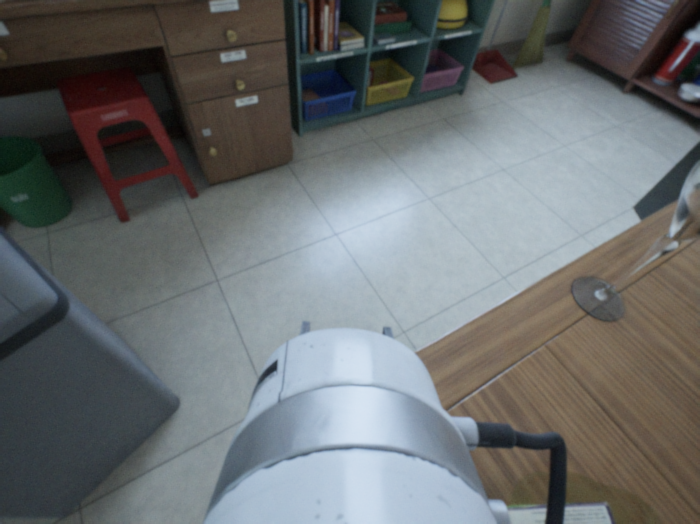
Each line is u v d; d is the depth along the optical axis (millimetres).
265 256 1383
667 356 433
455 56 2187
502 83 2415
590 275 500
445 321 1278
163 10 1008
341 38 1630
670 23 2115
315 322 1233
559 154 1968
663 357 432
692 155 1462
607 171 1911
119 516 875
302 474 73
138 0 948
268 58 1257
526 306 459
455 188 1721
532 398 388
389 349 140
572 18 2783
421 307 1305
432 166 1808
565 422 376
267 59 1258
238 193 1576
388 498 67
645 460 360
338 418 85
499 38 2535
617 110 2326
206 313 1218
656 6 2149
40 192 1277
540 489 337
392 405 92
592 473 349
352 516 63
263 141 1499
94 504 885
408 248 1469
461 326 434
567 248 1545
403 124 2014
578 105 2321
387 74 2158
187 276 1299
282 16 1180
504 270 1442
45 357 566
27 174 1211
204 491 919
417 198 1655
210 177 1495
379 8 1762
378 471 73
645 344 441
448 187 1721
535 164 1893
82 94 1163
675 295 491
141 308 1209
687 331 457
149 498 901
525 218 1636
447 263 1439
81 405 690
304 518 64
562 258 1508
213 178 1506
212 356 1131
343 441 79
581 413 383
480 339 425
